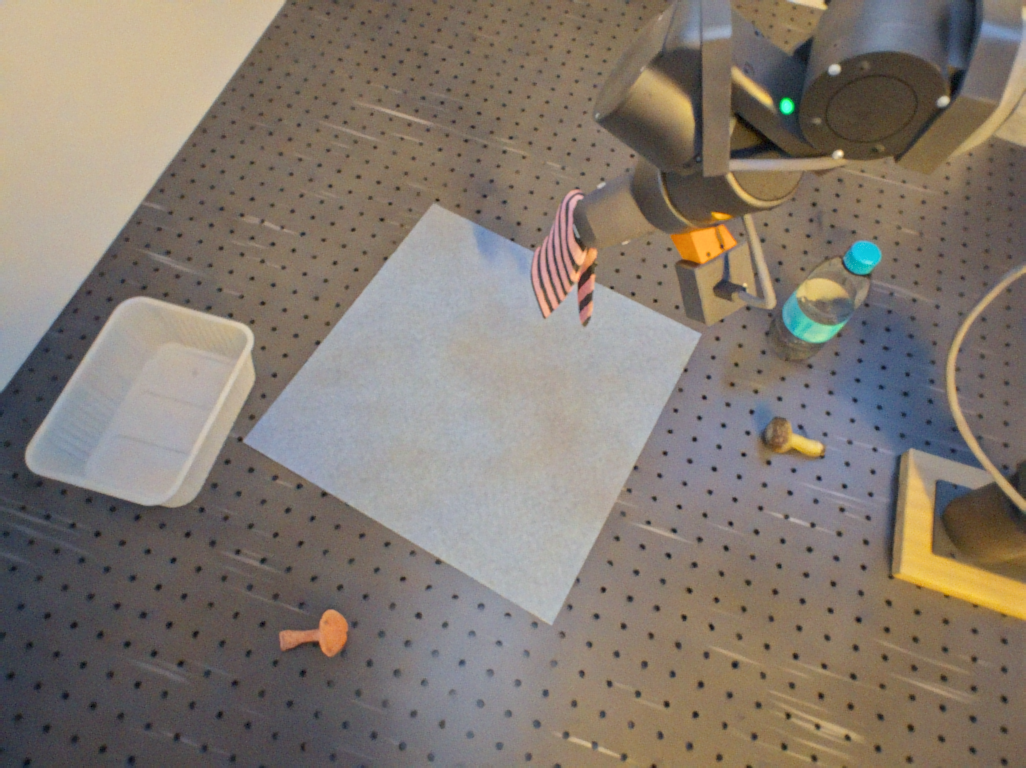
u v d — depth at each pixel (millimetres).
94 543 641
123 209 785
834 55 282
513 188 842
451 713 592
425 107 893
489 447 694
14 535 641
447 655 612
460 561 644
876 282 804
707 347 758
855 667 622
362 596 630
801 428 725
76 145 697
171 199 812
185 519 653
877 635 635
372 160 851
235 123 867
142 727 579
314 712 588
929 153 298
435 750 580
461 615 626
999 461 714
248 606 622
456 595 642
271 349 734
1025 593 639
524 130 884
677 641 625
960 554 648
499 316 760
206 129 861
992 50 272
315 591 630
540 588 637
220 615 618
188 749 573
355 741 580
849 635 634
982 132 287
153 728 579
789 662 622
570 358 741
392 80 911
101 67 698
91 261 762
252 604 623
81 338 733
